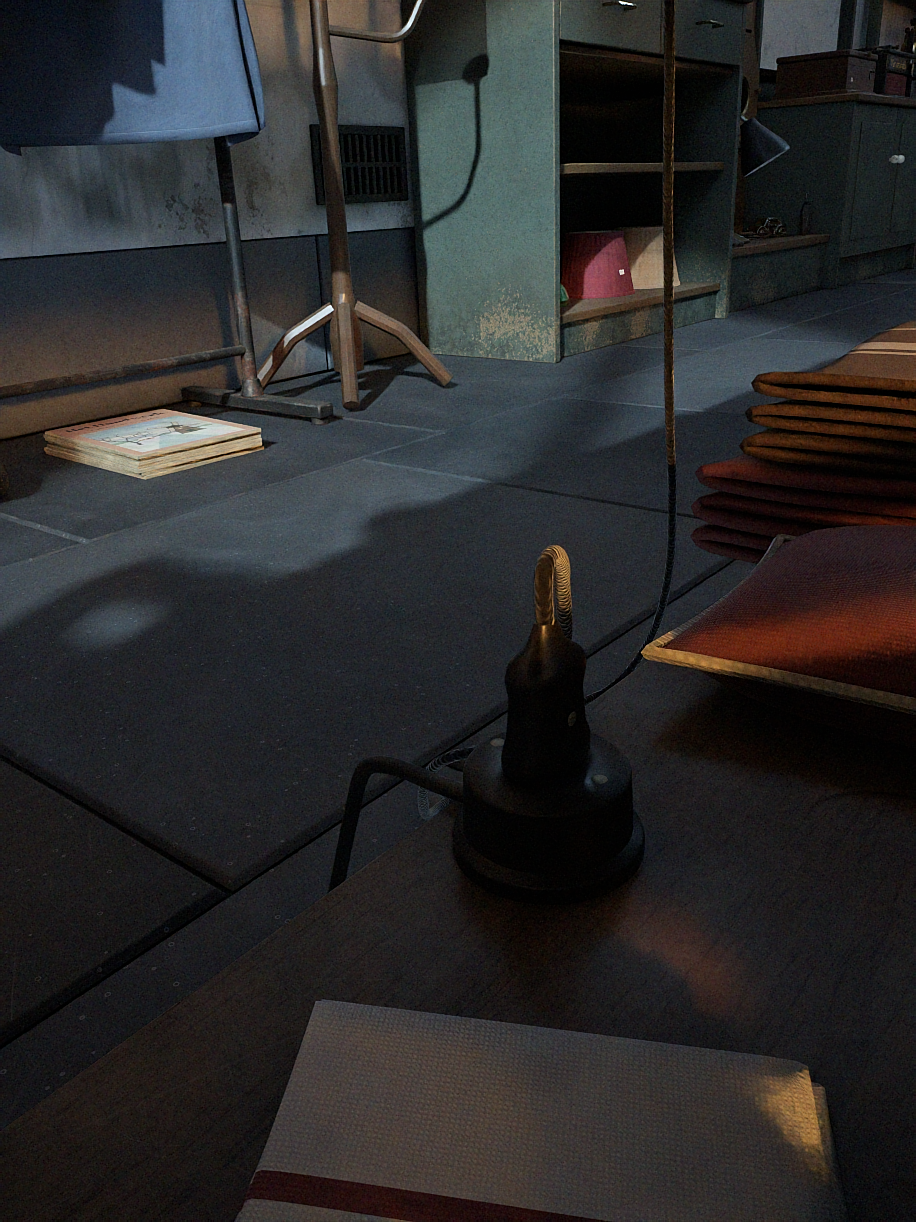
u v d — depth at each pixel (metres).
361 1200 0.213
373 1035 0.251
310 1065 0.245
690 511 1.206
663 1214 0.208
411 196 2.412
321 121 1.825
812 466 0.590
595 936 0.309
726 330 2.676
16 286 1.722
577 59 2.227
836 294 3.390
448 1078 0.240
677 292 2.699
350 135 2.214
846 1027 0.271
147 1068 0.269
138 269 1.894
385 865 0.346
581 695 0.333
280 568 1.080
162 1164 0.242
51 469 1.547
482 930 0.314
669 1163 0.219
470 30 2.144
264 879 0.584
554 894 0.322
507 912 0.321
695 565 1.033
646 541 1.110
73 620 0.967
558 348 2.284
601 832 0.323
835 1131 0.242
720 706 0.441
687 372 2.104
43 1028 0.484
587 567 1.042
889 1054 0.262
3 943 0.541
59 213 1.752
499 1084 0.238
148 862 0.603
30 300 1.746
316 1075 0.242
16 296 1.726
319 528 1.207
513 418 1.750
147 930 0.546
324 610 0.963
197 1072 0.267
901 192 3.850
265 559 1.110
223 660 0.867
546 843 0.320
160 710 0.786
